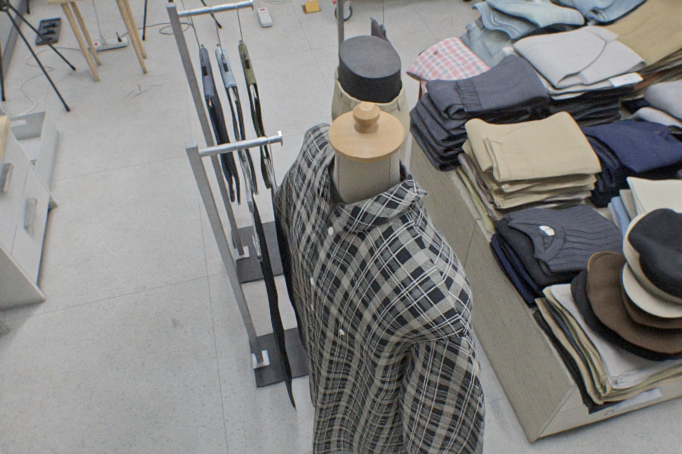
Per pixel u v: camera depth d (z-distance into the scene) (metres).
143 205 2.417
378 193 0.707
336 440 1.213
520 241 1.448
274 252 2.194
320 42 3.318
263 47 3.300
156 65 3.203
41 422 1.760
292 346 1.903
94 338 1.965
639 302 1.087
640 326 1.145
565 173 1.531
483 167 1.569
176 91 3.013
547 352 1.414
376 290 0.712
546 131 1.639
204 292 2.086
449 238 1.977
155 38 3.418
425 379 0.755
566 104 1.816
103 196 2.465
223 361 1.886
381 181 0.694
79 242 2.281
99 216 2.380
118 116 2.873
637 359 1.230
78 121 2.855
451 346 0.681
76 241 2.285
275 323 1.364
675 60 1.886
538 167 1.537
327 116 2.812
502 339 1.693
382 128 0.667
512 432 1.688
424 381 0.759
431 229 0.708
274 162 2.583
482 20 2.195
